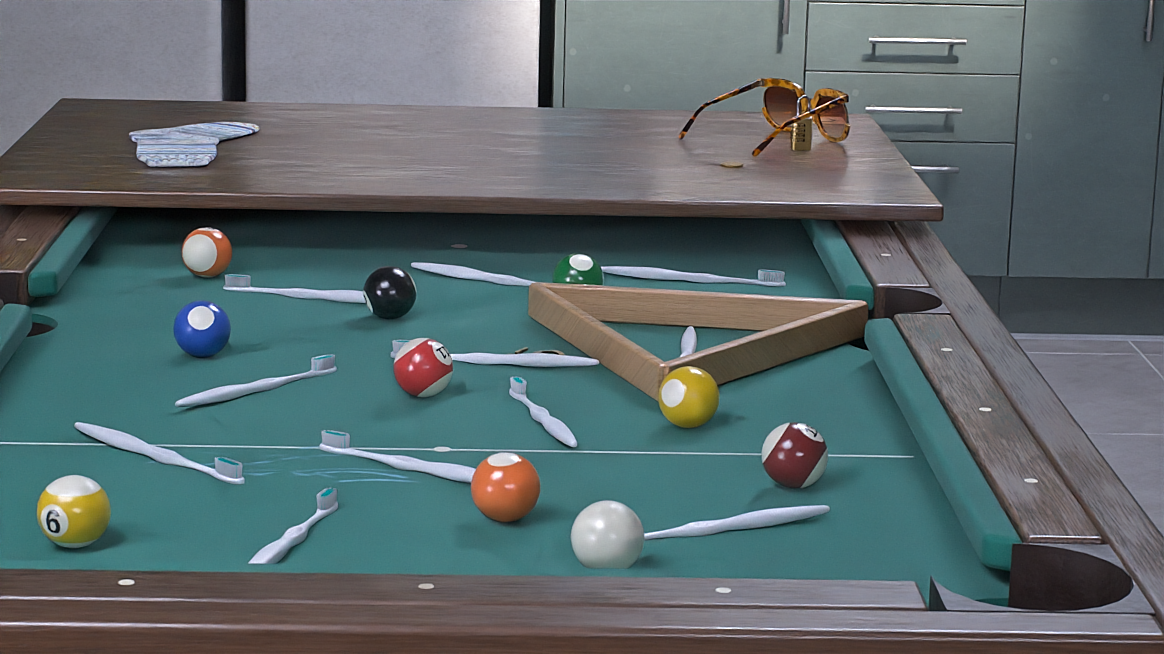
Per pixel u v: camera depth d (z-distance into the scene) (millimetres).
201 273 2613
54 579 1644
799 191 2777
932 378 2170
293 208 2704
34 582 1638
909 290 2484
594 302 2484
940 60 5420
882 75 5425
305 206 2703
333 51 5321
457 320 2483
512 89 5350
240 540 1848
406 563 1809
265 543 1843
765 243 2851
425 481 1991
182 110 3180
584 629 1585
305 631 1578
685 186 2789
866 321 2451
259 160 2875
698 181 2818
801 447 1969
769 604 1632
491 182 2784
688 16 5384
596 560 1775
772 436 1983
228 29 5480
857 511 1946
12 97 5338
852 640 1589
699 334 2453
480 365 2325
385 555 1824
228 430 2111
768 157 2968
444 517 1908
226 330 2316
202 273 2613
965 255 5524
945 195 5491
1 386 2221
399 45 5322
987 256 5526
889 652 1591
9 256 2521
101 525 1811
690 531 1878
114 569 1674
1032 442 1991
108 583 1639
